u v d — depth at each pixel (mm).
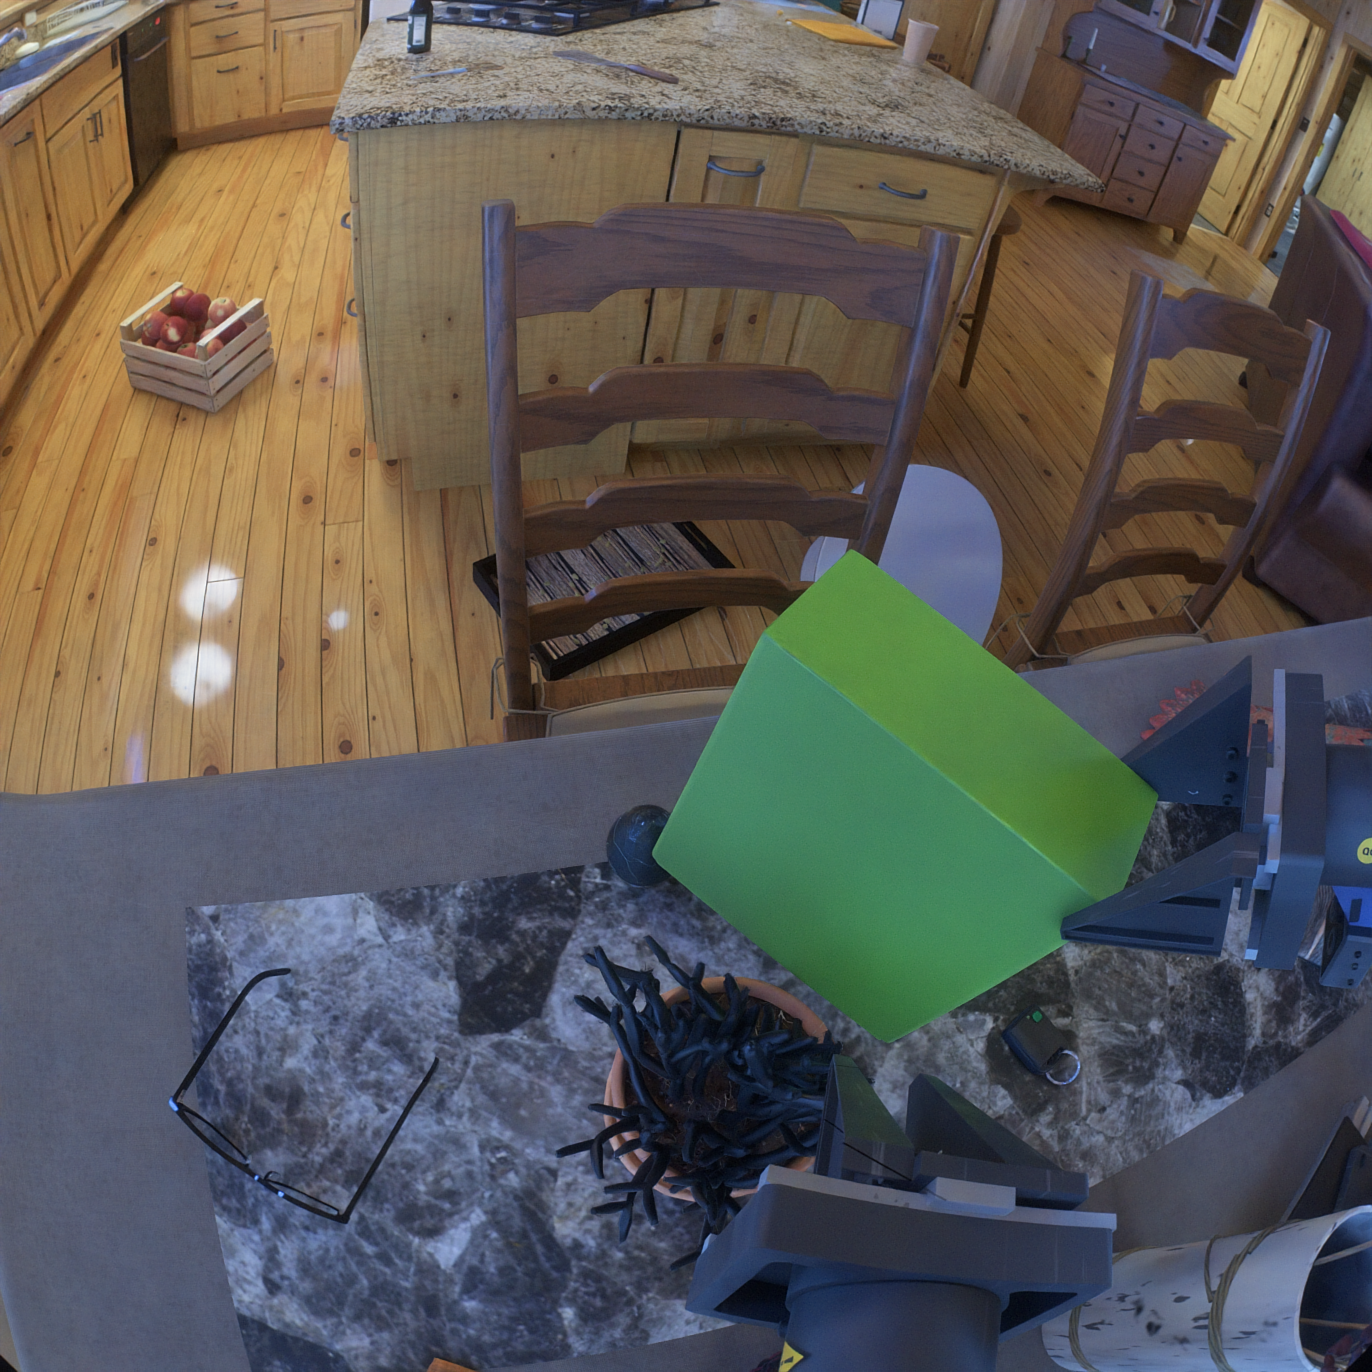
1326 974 289
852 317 811
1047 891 328
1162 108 3310
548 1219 476
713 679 1103
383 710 1555
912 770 341
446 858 621
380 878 602
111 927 531
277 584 1687
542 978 578
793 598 1034
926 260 777
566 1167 500
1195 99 3593
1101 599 2034
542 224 688
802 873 428
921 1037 586
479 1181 484
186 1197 429
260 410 2003
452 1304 427
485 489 1928
